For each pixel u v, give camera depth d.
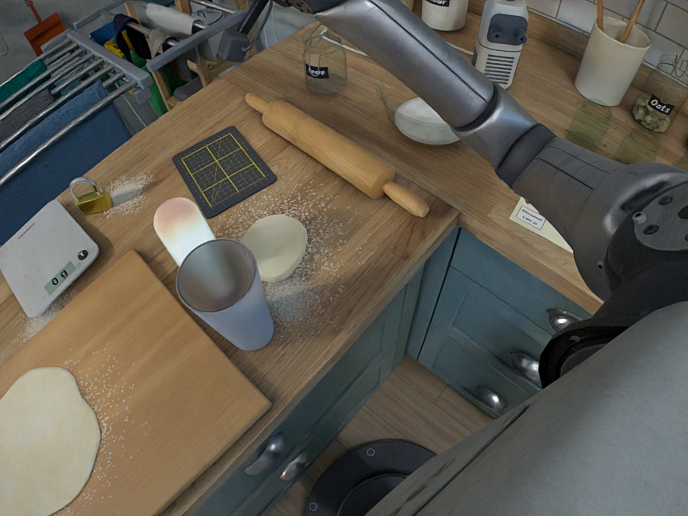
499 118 0.431
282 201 0.642
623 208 0.221
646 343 0.082
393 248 0.591
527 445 0.076
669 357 0.076
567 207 0.301
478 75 0.419
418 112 0.684
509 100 0.434
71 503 0.392
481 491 0.073
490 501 0.069
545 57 0.857
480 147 0.462
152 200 0.656
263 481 0.811
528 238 0.594
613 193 0.228
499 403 1.067
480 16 0.960
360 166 0.606
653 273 0.150
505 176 0.485
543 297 0.654
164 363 0.491
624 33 0.695
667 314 0.088
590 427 0.071
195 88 2.060
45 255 0.583
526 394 0.942
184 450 0.434
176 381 0.479
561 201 0.314
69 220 0.619
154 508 0.397
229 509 0.751
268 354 0.513
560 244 0.586
